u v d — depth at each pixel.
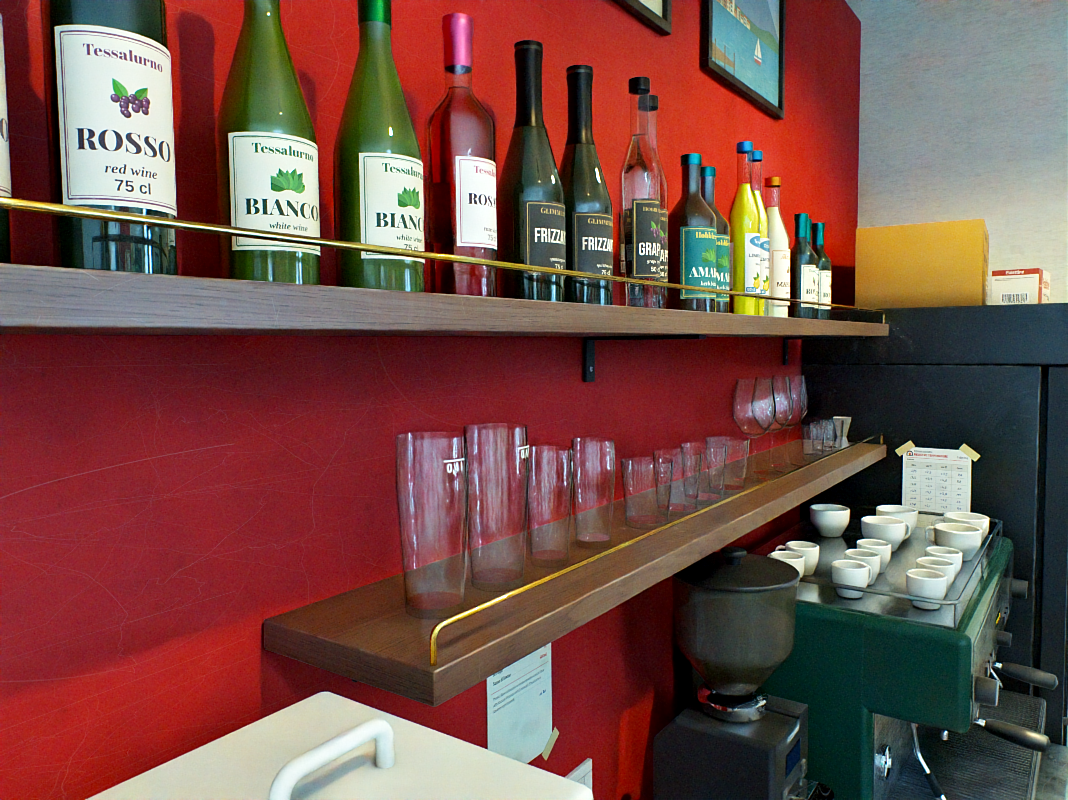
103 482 0.638
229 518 0.732
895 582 1.471
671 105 1.453
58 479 0.610
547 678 1.166
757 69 1.782
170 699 0.690
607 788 1.329
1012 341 1.838
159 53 0.527
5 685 0.585
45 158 0.597
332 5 0.813
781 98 1.897
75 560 0.622
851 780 1.322
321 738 0.544
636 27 1.337
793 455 1.813
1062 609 1.812
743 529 1.187
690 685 1.483
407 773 0.498
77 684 0.626
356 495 0.857
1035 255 2.310
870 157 2.550
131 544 0.658
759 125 1.826
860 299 2.138
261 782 0.490
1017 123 2.317
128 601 0.657
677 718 1.222
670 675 1.518
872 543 1.567
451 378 0.978
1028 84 2.297
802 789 1.192
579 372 1.220
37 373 0.596
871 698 1.296
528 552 0.991
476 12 0.998
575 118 1.021
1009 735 1.371
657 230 1.118
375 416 0.877
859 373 2.035
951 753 1.558
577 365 1.215
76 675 0.625
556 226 0.932
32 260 0.591
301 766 0.449
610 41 1.268
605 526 1.128
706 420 1.625
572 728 1.233
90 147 0.501
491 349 1.041
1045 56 2.270
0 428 0.577
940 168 2.438
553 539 1.056
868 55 2.537
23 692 0.595
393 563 0.906
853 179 2.526
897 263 2.086
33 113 0.589
